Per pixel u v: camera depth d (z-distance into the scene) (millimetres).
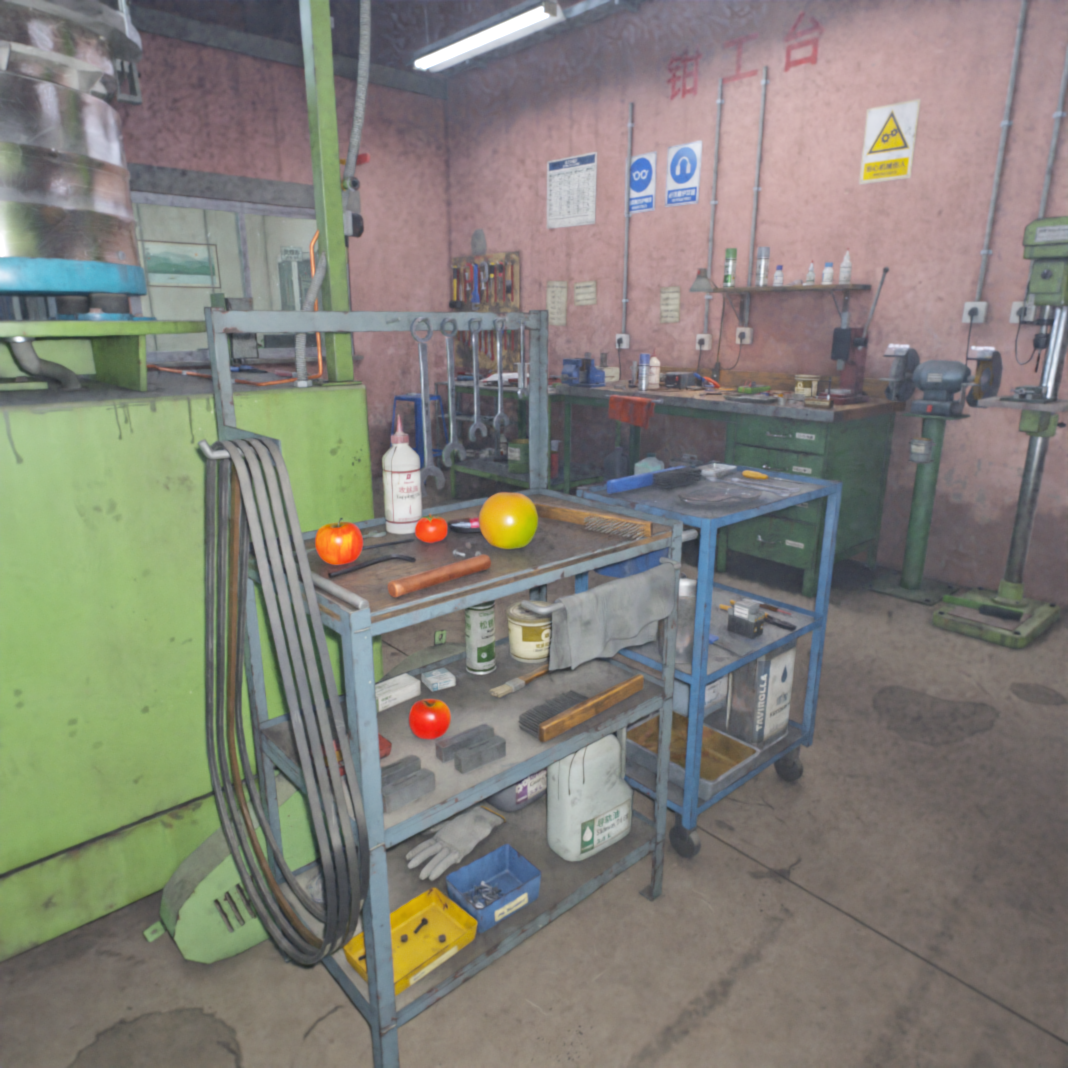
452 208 5931
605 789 1533
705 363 4457
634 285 4741
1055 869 1753
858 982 1454
